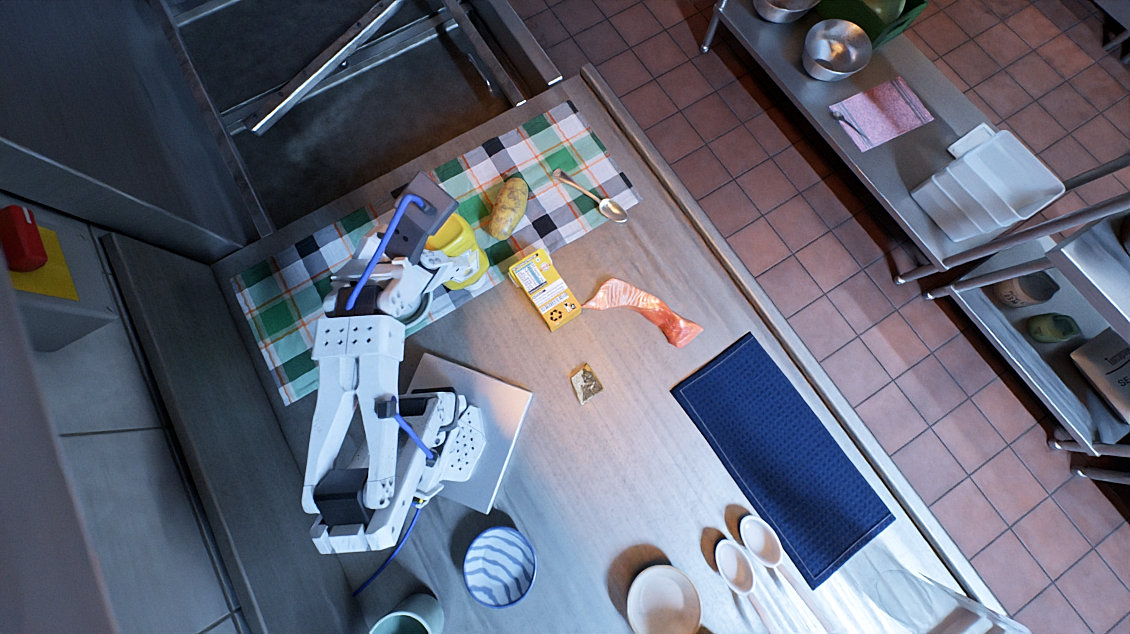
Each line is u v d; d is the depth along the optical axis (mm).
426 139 695
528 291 495
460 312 531
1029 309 1315
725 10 1493
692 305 533
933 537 458
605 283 529
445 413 376
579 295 536
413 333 524
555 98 607
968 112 1394
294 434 495
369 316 263
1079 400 1248
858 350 1403
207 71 727
